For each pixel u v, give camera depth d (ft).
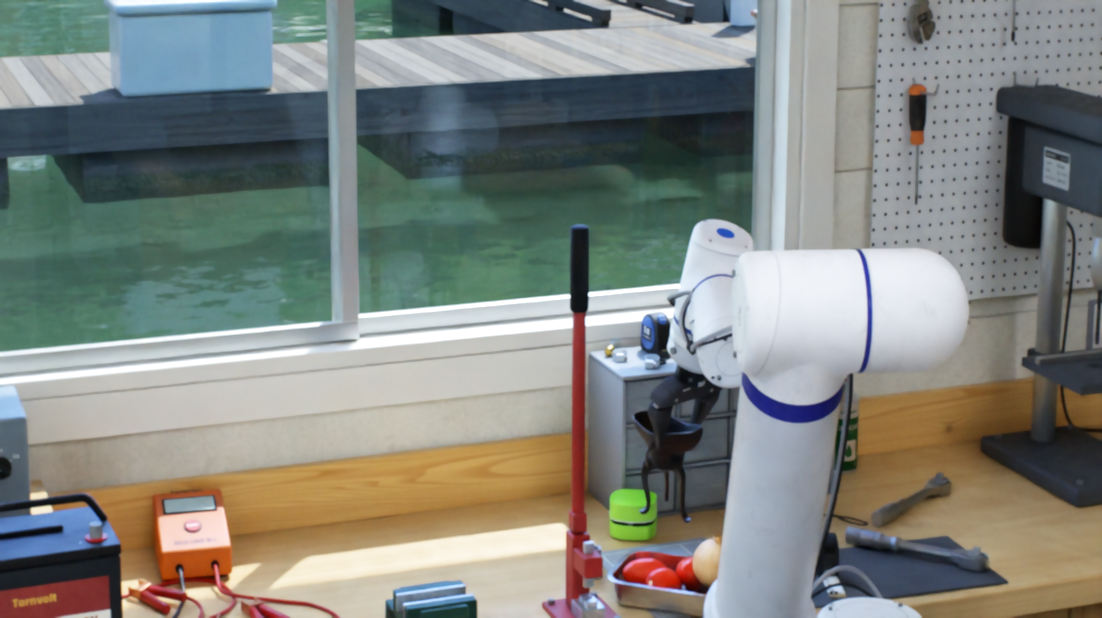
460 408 12.514
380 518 12.373
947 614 11.239
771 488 8.658
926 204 13.295
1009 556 11.819
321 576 11.508
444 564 11.682
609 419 12.384
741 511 8.837
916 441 13.622
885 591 11.284
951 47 13.139
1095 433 13.936
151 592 11.161
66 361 11.717
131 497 11.825
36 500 10.086
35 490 11.431
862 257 8.287
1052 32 13.380
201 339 11.968
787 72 12.872
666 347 12.498
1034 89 13.253
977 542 12.026
